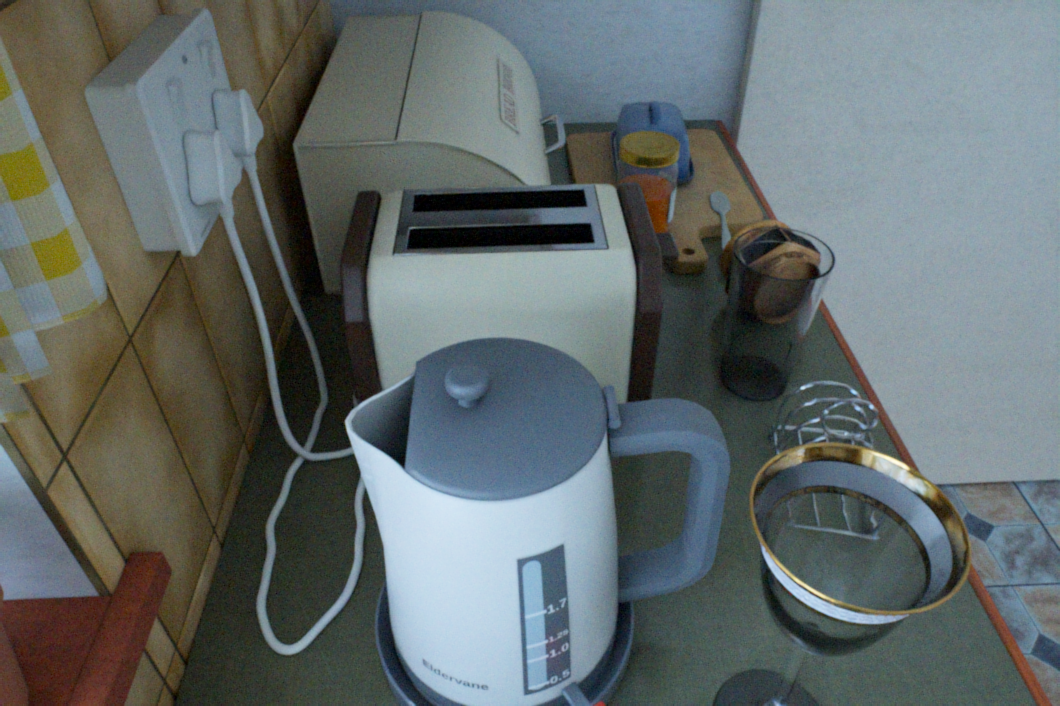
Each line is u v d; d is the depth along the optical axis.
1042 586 1.610
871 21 1.119
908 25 1.125
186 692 0.535
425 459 0.394
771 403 0.749
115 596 0.455
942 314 1.477
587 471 0.403
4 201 0.269
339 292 0.894
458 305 0.610
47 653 0.428
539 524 0.397
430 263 0.606
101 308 0.456
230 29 0.693
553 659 0.464
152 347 0.519
